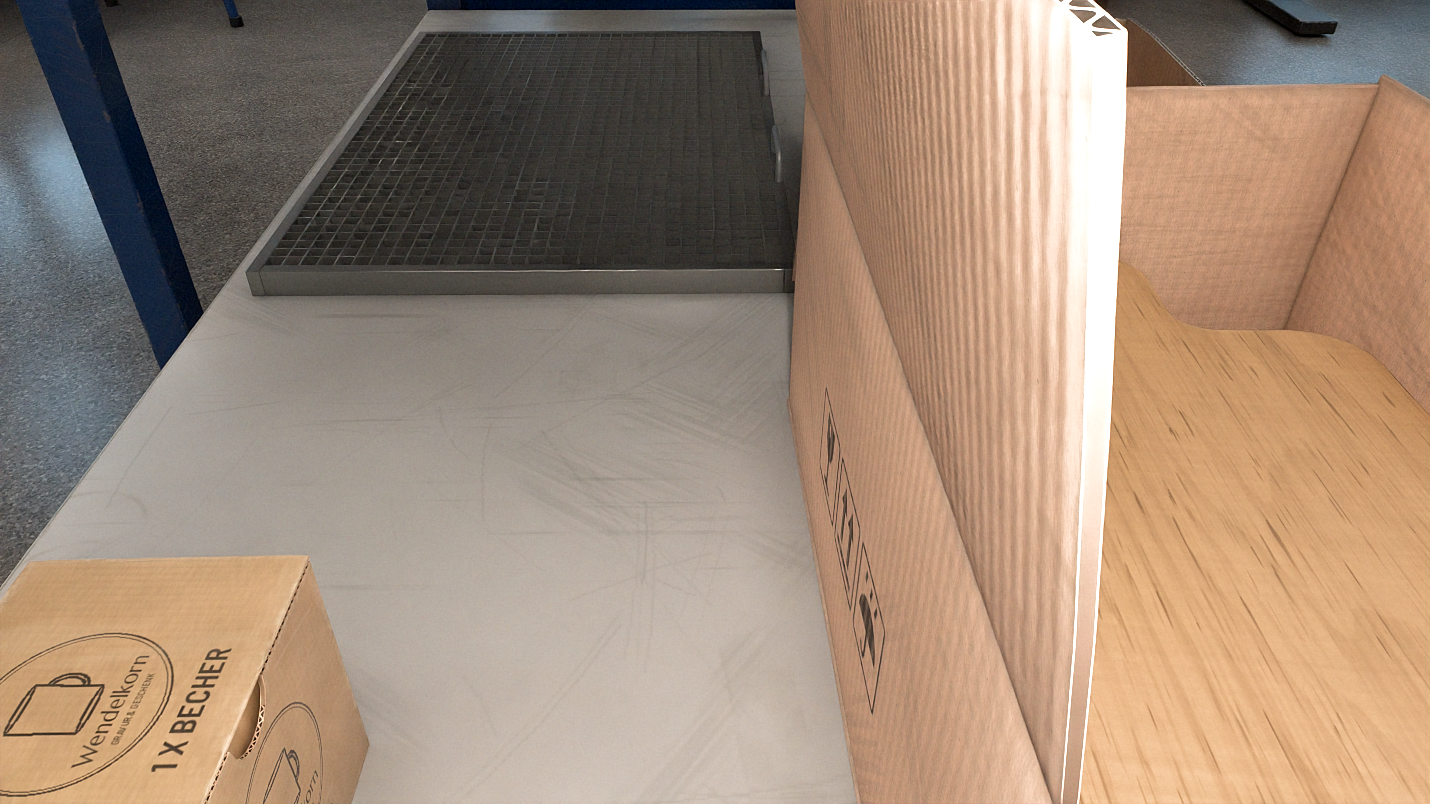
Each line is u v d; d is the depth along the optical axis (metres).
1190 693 0.314
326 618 0.381
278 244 0.746
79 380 1.155
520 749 0.428
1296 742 0.300
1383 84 0.519
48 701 0.314
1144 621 0.337
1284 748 0.299
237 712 0.310
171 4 2.365
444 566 0.512
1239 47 2.135
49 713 0.310
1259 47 2.136
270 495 0.555
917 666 0.302
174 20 2.265
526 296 0.726
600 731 0.435
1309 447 0.411
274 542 0.526
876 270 0.330
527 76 1.044
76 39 0.789
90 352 1.201
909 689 0.313
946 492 0.261
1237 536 0.370
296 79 1.959
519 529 0.534
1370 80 1.974
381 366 0.655
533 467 0.575
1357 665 0.323
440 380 0.642
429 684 0.454
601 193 0.826
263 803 0.326
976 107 0.157
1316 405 0.434
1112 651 0.327
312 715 0.367
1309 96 0.523
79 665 0.325
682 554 0.520
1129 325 0.485
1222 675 0.320
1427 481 0.395
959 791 0.259
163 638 0.333
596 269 0.717
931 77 0.187
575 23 1.252
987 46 0.144
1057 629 0.166
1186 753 0.297
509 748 0.428
